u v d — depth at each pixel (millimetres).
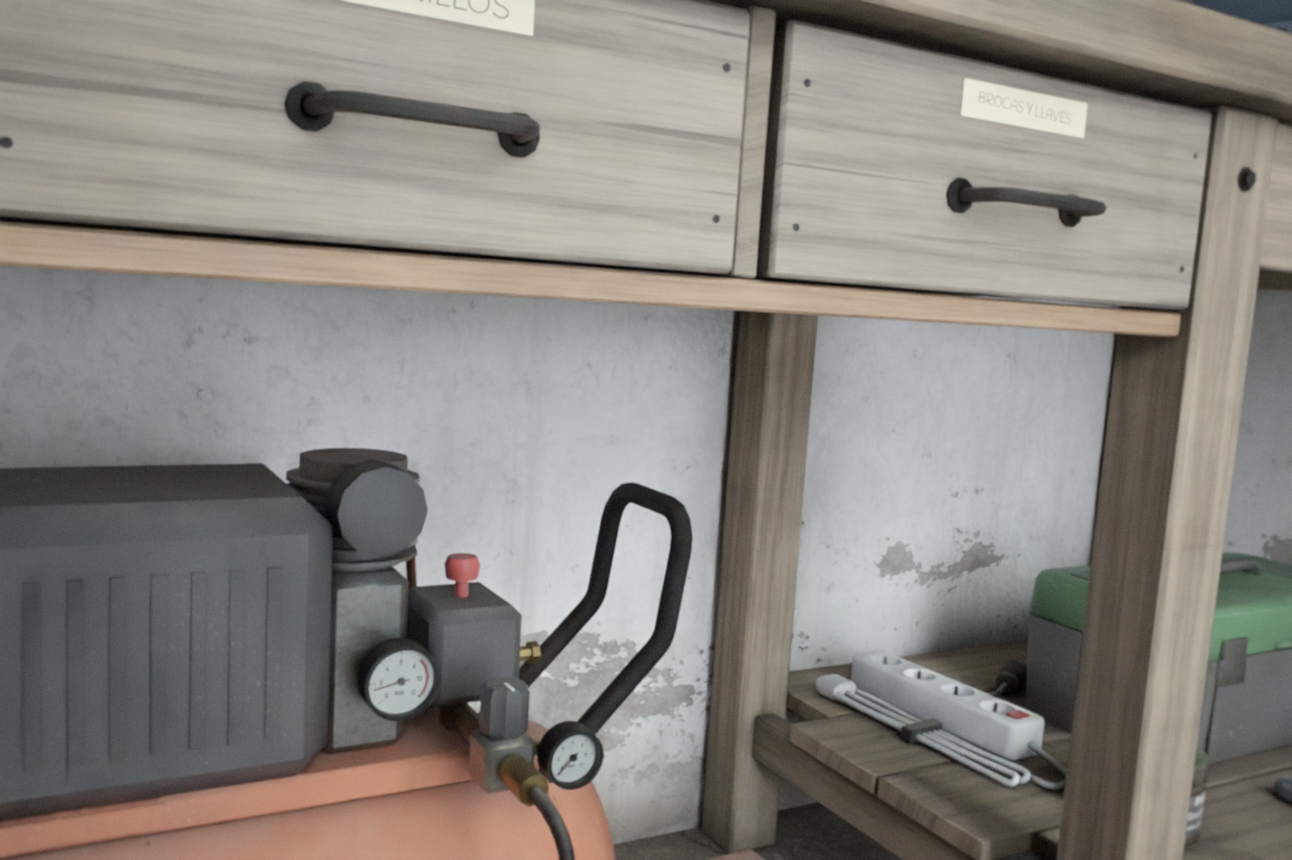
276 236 501
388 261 533
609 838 862
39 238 461
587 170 567
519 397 1228
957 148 685
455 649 785
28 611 626
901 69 656
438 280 546
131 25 460
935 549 1569
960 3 622
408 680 750
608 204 576
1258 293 1624
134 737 664
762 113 623
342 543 764
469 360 1195
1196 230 805
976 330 1547
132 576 651
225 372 1077
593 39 559
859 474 1480
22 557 622
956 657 1554
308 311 1106
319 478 761
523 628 1271
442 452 1194
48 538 630
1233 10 897
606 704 846
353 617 758
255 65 485
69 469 757
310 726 721
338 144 506
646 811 1389
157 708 667
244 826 727
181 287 1047
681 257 601
